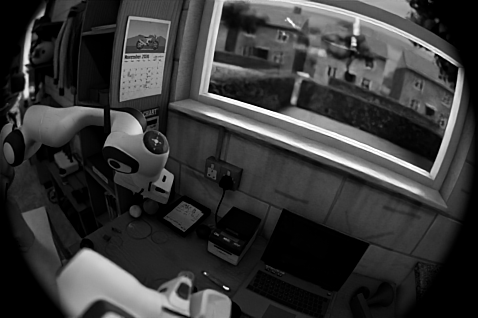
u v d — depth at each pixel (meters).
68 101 1.594
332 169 0.701
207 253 0.766
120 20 0.558
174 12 0.747
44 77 1.983
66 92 1.590
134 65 0.692
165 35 0.761
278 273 0.695
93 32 0.645
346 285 0.665
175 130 0.982
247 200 0.899
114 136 0.500
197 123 0.912
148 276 0.607
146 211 0.856
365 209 0.671
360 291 0.560
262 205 0.871
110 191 0.851
